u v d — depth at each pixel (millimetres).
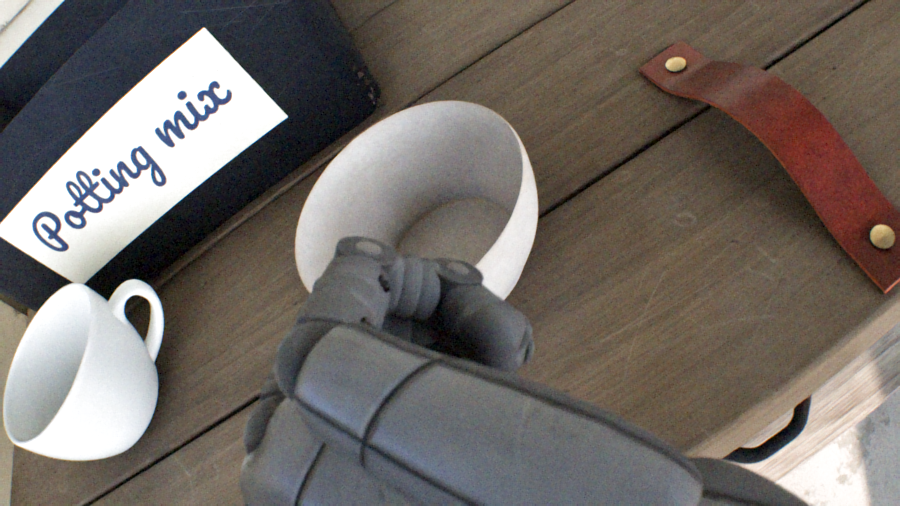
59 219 302
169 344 326
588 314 222
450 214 275
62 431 238
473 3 369
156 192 320
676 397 191
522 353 136
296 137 335
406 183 275
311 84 314
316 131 337
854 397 673
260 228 342
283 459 93
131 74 265
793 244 198
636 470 74
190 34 265
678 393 191
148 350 302
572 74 294
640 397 197
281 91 310
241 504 245
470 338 124
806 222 199
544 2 337
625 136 258
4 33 531
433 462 79
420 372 86
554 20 324
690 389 190
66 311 304
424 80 346
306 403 87
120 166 298
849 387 683
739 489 74
